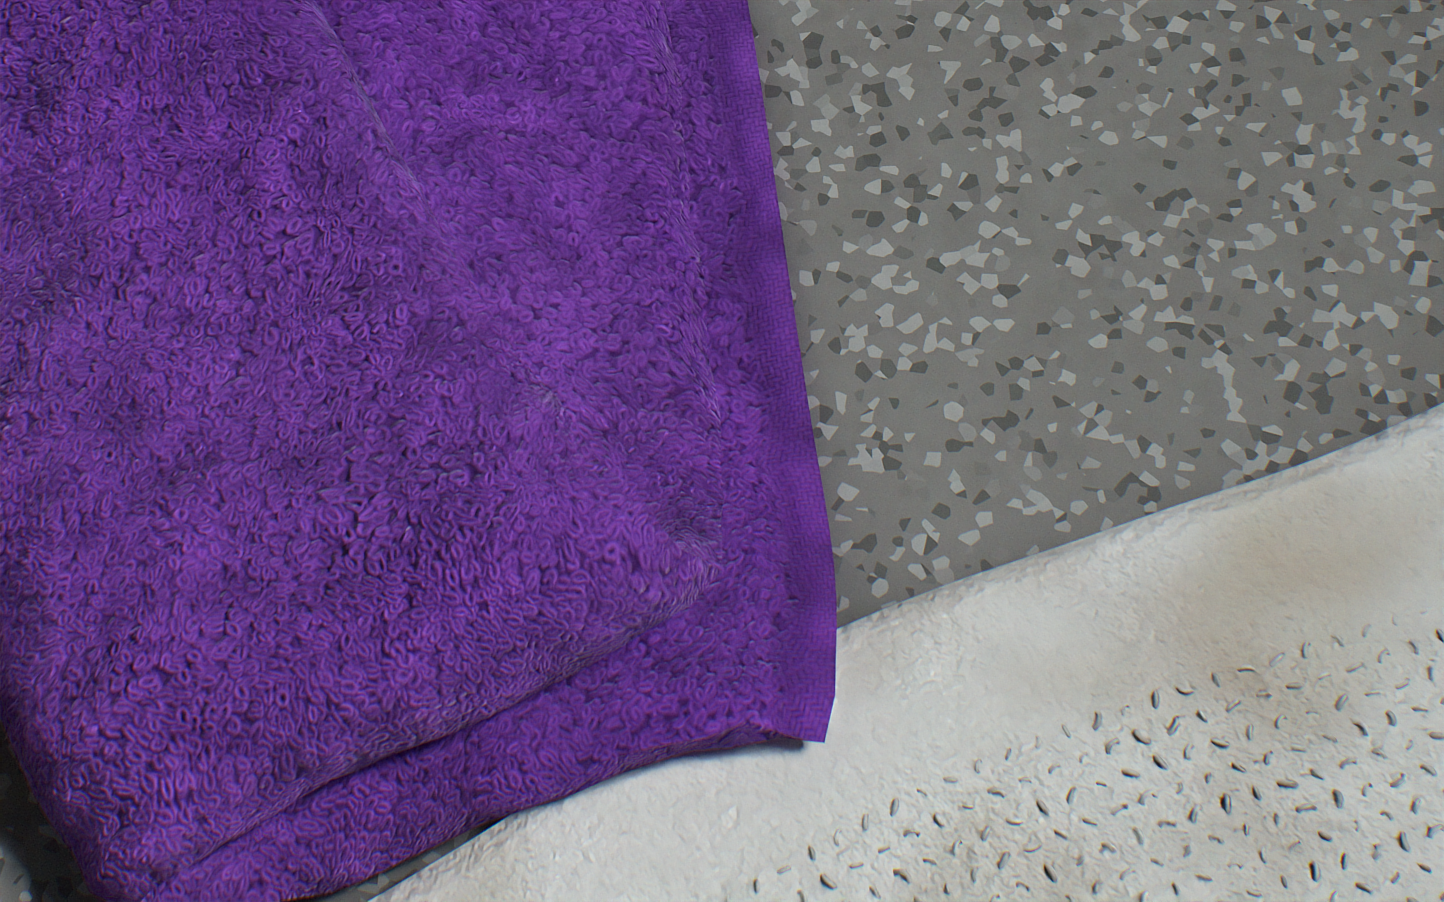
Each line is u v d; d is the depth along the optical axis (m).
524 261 0.544
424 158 0.551
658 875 0.508
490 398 0.510
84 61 0.554
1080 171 0.562
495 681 0.495
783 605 0.520
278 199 0.535
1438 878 0.499
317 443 0.513
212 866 0.504
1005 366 0.547
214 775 0.493
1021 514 0.535
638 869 0.508
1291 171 0.559
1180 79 0.569
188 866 0.496
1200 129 0.564
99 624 0.504
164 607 0.503
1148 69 0.570
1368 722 0.510
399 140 0.553
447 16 0.568
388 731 0.494
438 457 0.506
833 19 0.580
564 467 0.501
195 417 0.519
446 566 0.496
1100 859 0.504
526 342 0.536
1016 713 0.515
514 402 0.509
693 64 0.573
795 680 0.510
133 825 0.495
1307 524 0.524
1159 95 0.568
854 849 0.508
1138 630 0.519
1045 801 0.509
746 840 0.509
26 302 0.538
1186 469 0.536
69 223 0.542
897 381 0.547
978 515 0.536
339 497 0.507
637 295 0.543
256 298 0.528
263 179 0.537
